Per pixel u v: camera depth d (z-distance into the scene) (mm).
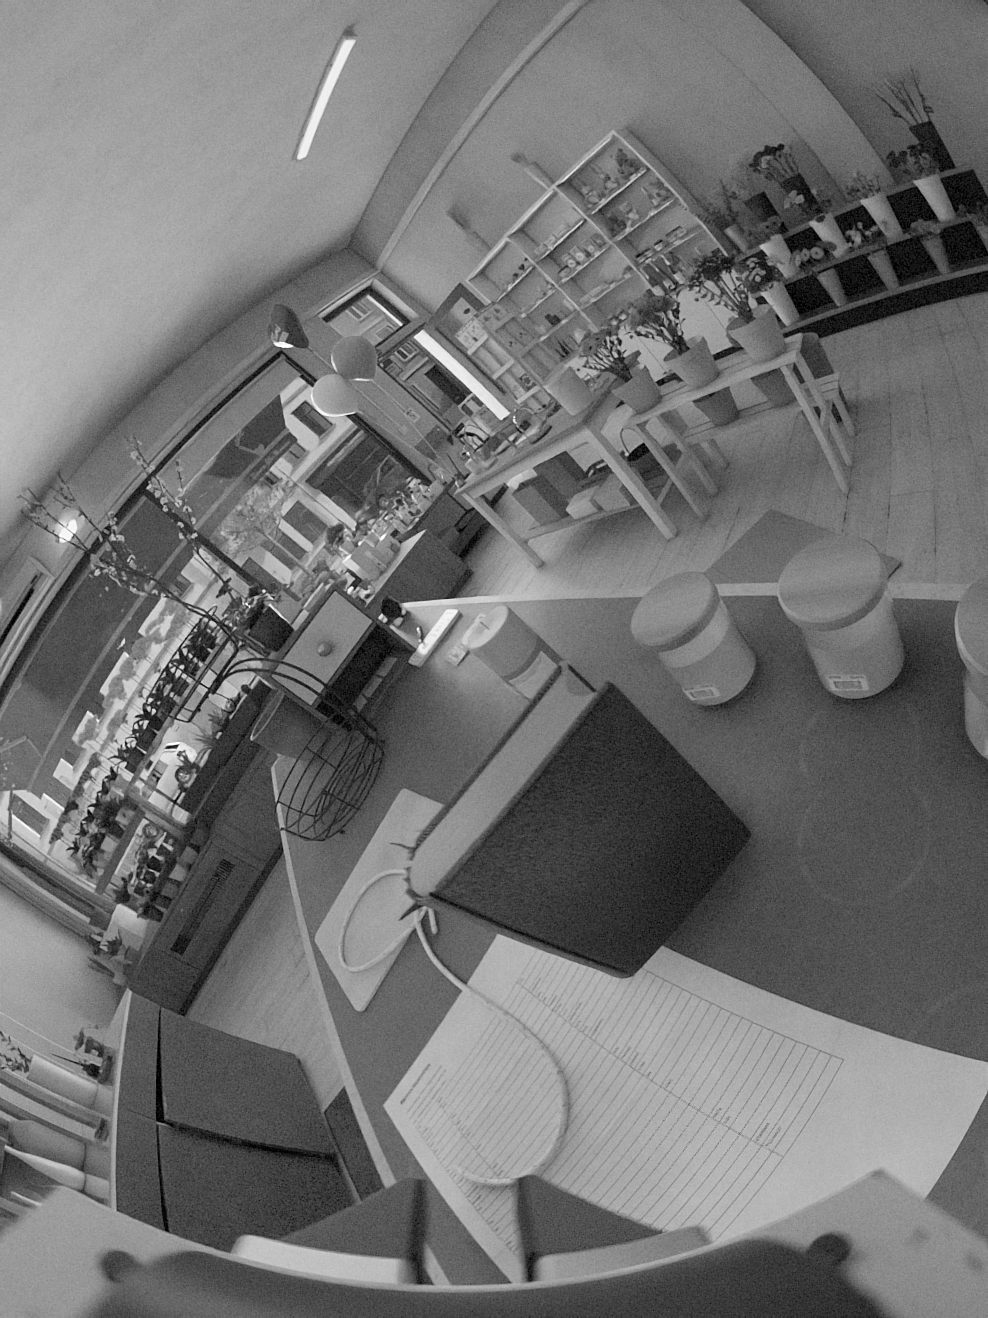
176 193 1595
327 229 3580
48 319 1594
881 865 219
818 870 253
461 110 2282
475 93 2075
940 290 1384
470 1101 307
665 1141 194
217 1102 1137
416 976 461
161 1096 1395
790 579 294
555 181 2736
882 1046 148
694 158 2001
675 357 1659
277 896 3183
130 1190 537
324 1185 1014
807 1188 114
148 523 4489
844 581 255
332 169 2570
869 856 230
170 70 643
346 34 1010
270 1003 2300
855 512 1437
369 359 2461
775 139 1508
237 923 3420
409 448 4930
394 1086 367
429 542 4125
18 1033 1500
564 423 2120
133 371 2986
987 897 151
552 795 230
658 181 2258
